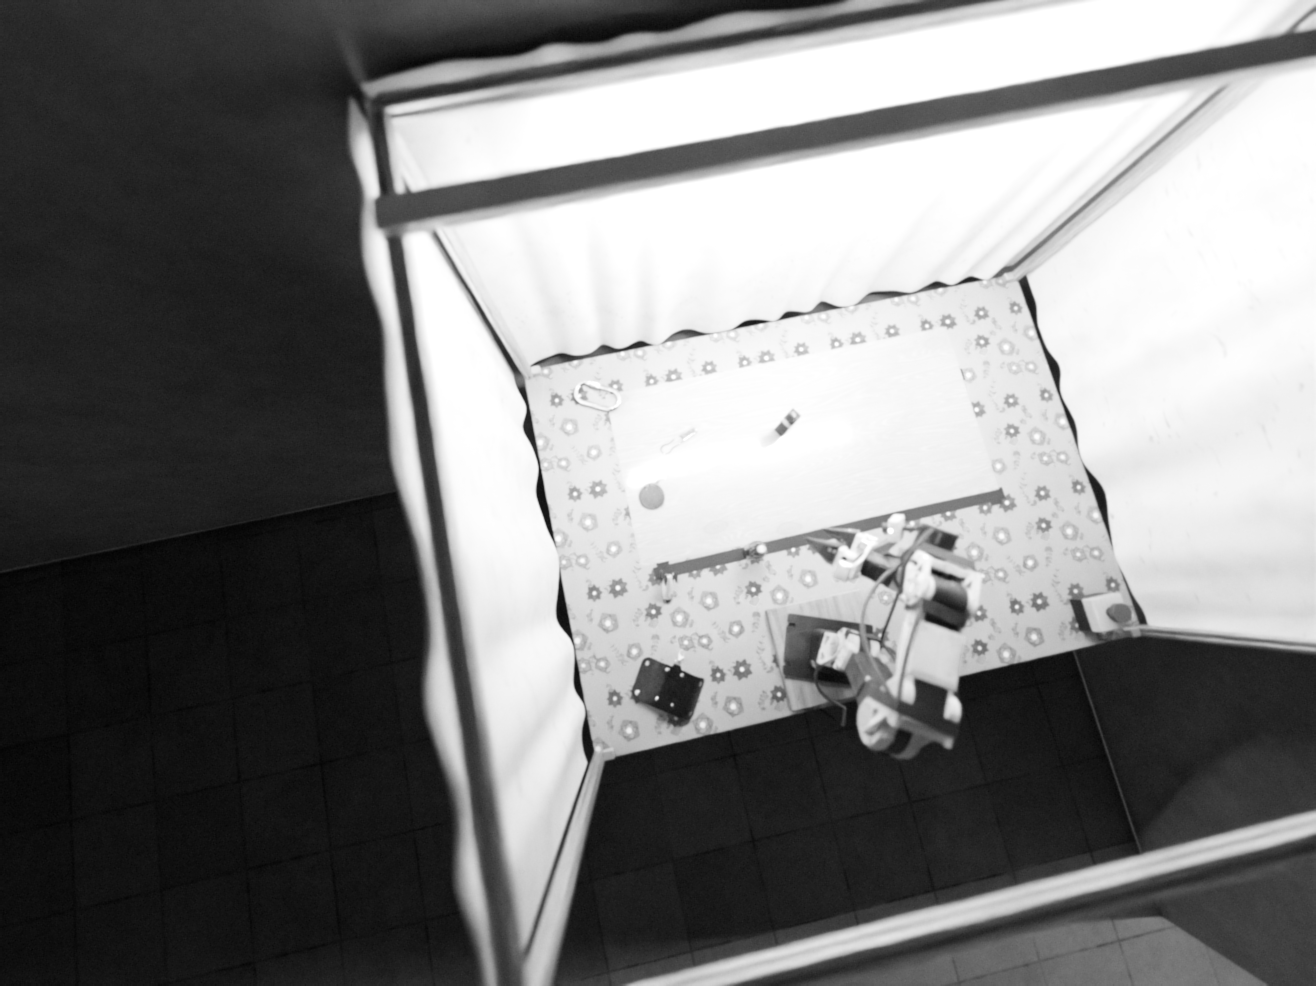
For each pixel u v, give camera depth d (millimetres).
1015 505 1102
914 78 632
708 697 1033
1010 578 1078
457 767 419
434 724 410
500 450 821
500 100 510
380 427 1356
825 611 1045
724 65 523
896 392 1138
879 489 1103
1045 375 1150
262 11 444
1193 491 927
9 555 1737
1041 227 1016
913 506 1098
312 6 448
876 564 791
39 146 511
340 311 858
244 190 605
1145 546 1020
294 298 804
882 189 812
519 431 1042
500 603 626
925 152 762
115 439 1118
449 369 642
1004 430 1129
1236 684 1380
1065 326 1105
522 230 744
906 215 885
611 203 715
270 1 438
